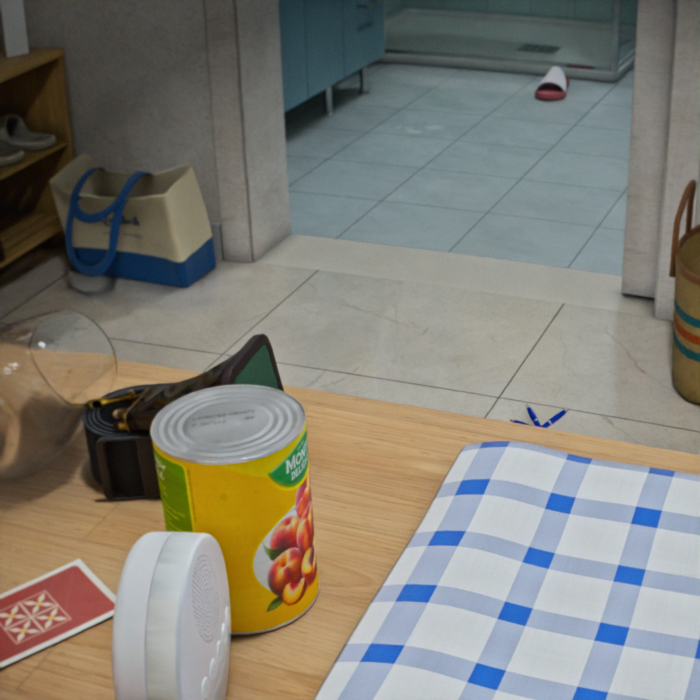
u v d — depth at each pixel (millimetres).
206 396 626
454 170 3553
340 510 726
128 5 2684
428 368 2516
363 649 605
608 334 2659
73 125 2907
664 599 641
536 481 716
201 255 2871
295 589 633
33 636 625
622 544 679
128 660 503
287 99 3603
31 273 2940
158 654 503
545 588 646
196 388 697
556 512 698
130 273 2881
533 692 582
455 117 4017
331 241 3084
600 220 3229
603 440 796
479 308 2757
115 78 2801
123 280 2891
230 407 615
